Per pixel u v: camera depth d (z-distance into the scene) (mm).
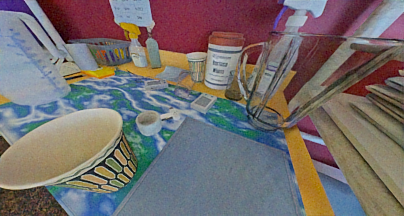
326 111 274
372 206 145
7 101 305
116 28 646
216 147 216
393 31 268
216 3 382
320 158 562
